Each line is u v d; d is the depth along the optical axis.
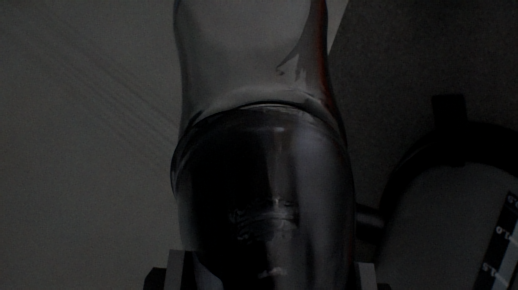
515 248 0.530
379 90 0.641
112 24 0.897
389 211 0.626
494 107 0.596
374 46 0.627
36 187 0.710
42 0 0.883
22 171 0.717
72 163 0.744
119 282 0.675
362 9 0.619
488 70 0.587
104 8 0.911
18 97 0.774
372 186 0.682
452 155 0.585
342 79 0.654
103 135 0.780
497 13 0.566
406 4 0.599
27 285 0.642
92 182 0.737
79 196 0.721
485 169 0.577
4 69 0.793
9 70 0.794
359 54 0.637
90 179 0.738
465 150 0.601
